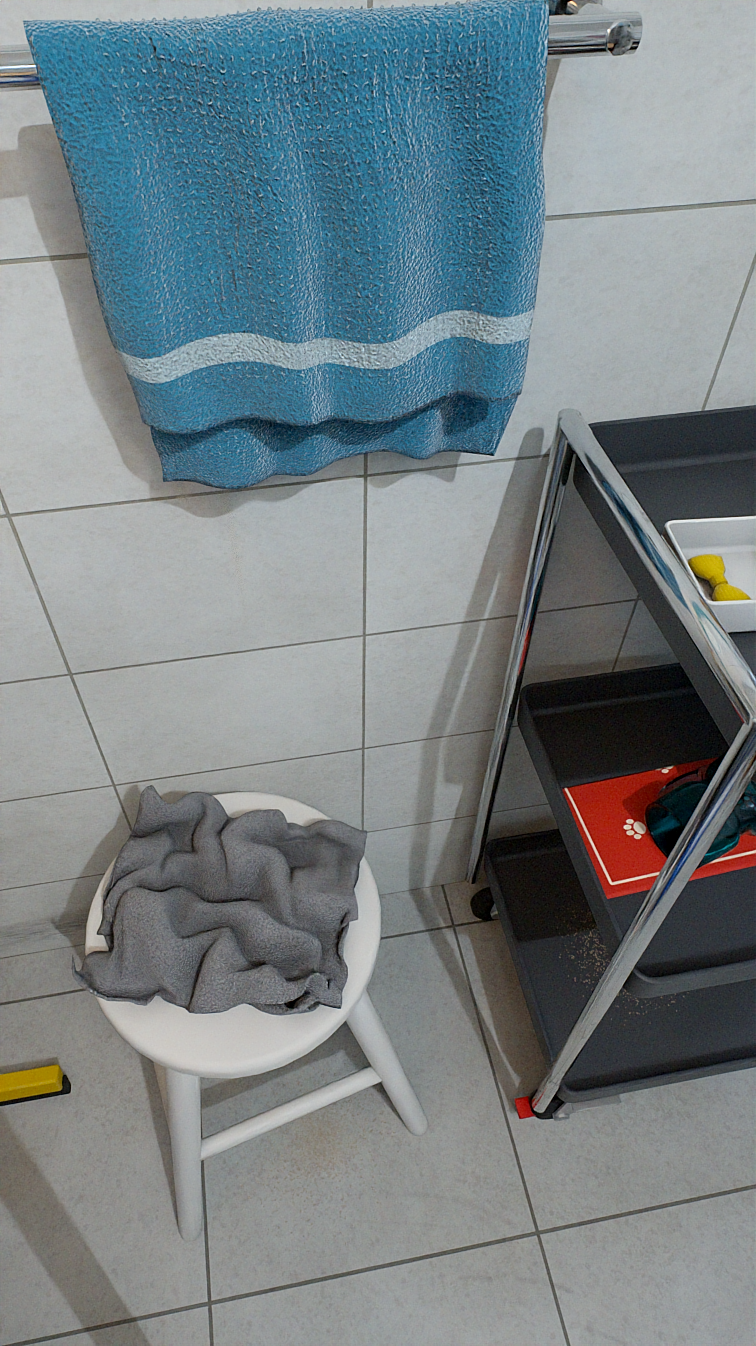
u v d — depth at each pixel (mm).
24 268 550
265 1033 749
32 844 1047
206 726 935
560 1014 1063
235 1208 1040
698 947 771
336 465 707
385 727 994
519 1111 1078
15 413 624
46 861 1082
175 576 767
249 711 928
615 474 594
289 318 505
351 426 616
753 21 518
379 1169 1067
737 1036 1043
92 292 569
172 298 493
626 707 962
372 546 781
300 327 512
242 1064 732
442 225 496
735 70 537
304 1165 1071
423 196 476
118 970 748
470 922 1288
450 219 494
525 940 1128
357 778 1064
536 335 650
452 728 1019
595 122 545
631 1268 996
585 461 617
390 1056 934
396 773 1071
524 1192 1049
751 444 721
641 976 709
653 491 694
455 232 500
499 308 520
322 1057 1158
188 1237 1008
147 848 827
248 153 441
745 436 714
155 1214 1037
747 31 522
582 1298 978
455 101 446
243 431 589
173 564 756
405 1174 1063
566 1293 981
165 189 454
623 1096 1122
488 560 820
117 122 420
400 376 549
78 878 1126
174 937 741
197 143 441
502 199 476
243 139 437
